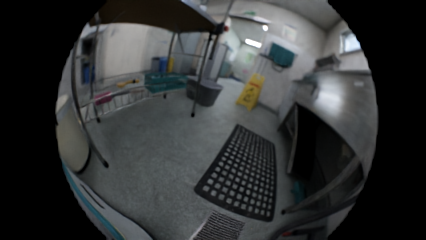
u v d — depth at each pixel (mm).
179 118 762
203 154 548
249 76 1905
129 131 450
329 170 356
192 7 198
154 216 174
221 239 160
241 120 1095
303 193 376
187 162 466
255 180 470
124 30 549
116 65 889
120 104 597
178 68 2096
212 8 1402
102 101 197
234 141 733
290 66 1321
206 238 157
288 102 1355
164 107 820
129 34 713
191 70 2476
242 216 274
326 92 334
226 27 382
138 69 1438
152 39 1255
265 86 1813
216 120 921
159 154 437
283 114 1382
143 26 839
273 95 1794
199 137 659
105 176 160
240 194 383
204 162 503
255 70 1783
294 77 1408
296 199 331
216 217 257
